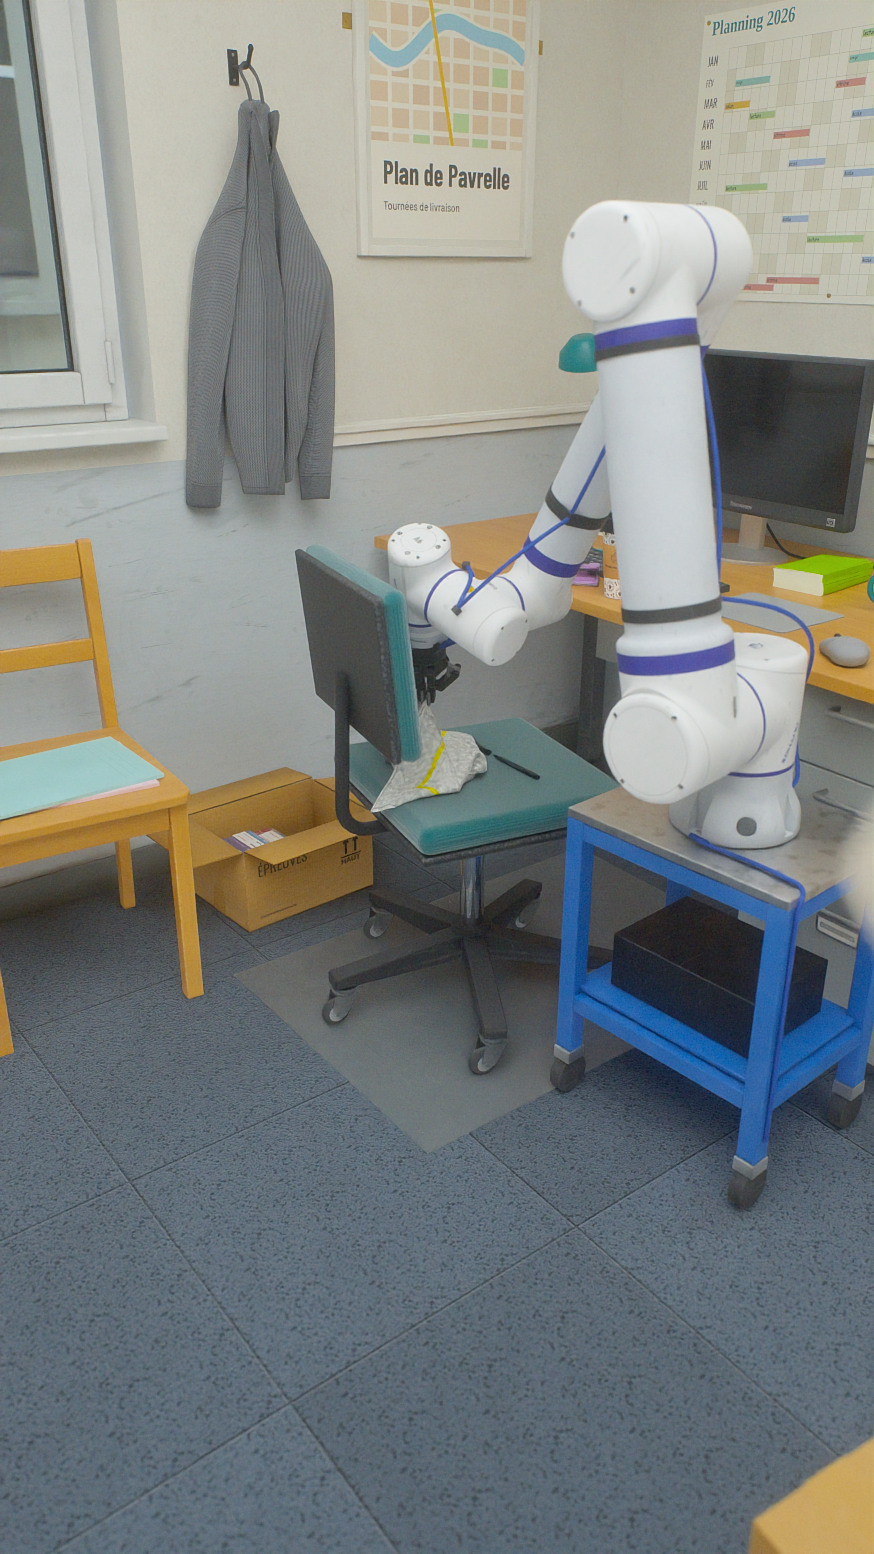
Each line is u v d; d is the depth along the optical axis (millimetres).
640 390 1485
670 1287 1716
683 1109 2073
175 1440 1493
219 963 2490
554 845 3004
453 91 2660
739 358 2548
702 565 1550
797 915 1641
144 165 2322
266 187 2359
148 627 2636
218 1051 2214
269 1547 1372
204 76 2338
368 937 2567
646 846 1798
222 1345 1620
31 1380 1571
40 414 2415
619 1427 1512
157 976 2444
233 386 2492
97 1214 1839
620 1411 1533
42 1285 1713
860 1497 997
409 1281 1721
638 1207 1858
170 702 2730
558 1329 1647
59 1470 1457
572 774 2184
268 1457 1472
